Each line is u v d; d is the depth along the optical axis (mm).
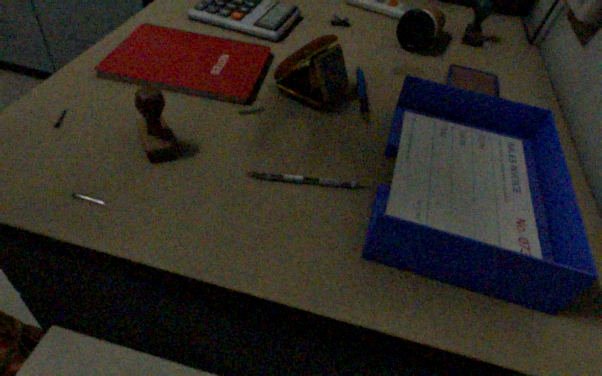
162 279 381
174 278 375
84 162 448
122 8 1438
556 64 708
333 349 436
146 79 551
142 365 338
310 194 453
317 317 360
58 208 402
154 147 451
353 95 603
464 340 353
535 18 863
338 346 429
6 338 841
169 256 378
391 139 506
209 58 607
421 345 350
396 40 748
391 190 437
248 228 411
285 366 493
